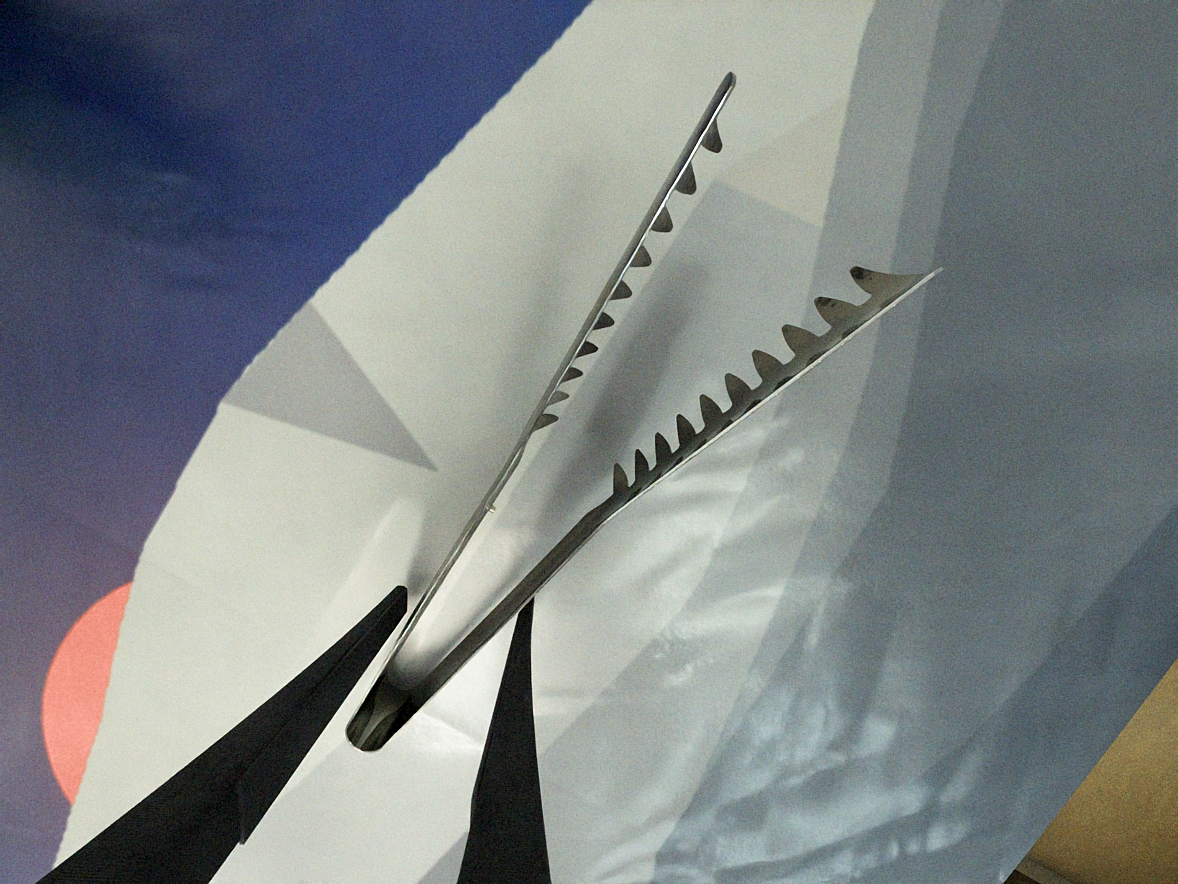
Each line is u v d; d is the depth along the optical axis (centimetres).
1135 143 14.7
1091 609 16.5
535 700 15.7
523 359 14.4
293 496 14.5
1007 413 15.5
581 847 16.4
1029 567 16.2
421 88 13.4
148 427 14.0
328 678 9.7
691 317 14.6
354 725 13.1
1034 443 15.7
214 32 13.0
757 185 14.2
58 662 14.7
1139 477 16.0
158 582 14.6
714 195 14.2
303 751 8.9
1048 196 14.8
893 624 16.1
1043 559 16.2
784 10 13.7
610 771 16.1
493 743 8.3
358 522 14.7
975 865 17.4
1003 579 16.2
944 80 14.2
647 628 15.6
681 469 15.1
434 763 15.8
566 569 15.3
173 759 15.3
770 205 14.3
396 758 15.7
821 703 16.3
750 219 14.3
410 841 16.0
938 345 15.1
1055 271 15.0
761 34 13.8
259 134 13.3
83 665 14.7
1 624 14.5
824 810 16.8
